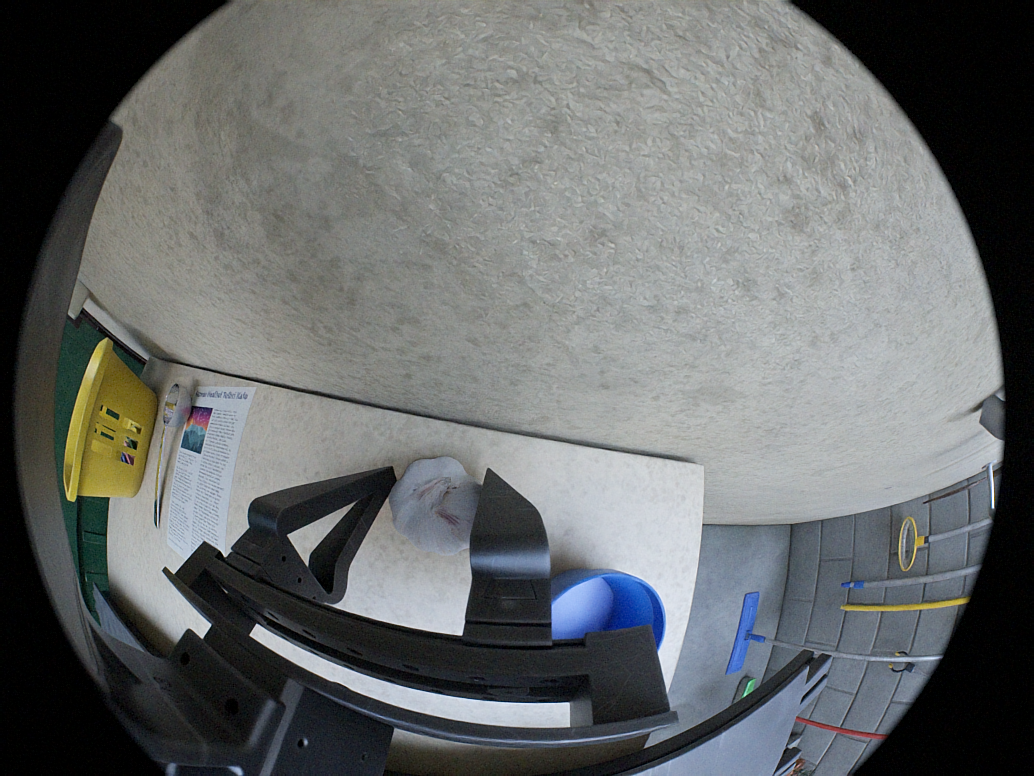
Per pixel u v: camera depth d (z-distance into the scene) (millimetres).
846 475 151
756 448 139
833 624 403
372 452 168
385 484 135
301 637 57
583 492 162
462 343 102
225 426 170
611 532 153
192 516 138
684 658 742
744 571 865
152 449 154
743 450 147
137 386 134
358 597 135
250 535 65
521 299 75
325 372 152
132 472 121
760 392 86
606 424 150
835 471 147
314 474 161
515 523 72
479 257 63
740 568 873
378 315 92
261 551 61
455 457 169
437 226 55
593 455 170
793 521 764
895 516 295
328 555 96
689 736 82
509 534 66
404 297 81
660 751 79
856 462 118
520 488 163
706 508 450
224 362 172
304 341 117
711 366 82
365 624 50
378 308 88
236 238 53
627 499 160
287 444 168
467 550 149
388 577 141
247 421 173
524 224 52
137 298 73
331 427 173
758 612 777
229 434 168
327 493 93
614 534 153
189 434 165
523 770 87
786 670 89
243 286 77
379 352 118
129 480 114
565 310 76
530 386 125
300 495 85
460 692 50
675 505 158
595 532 154
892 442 71
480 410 165
